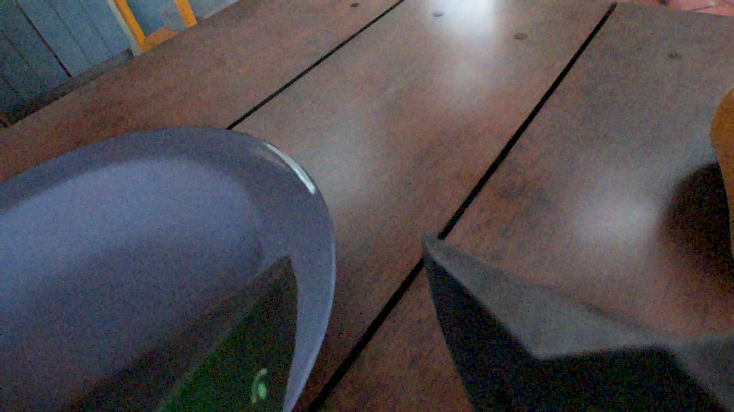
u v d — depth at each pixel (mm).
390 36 385
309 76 355
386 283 211
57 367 188
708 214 213
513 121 282
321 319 152
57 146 332
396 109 308
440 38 370
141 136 249
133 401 52
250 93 349
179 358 61
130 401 52
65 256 228
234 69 380
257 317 77
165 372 58
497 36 360
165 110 348
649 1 1925
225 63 390
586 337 50
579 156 252
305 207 191
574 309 57
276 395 82
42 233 226
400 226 234
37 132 351
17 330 204
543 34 352
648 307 185
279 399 84
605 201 227
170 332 192
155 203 237
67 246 230
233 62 389
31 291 217
